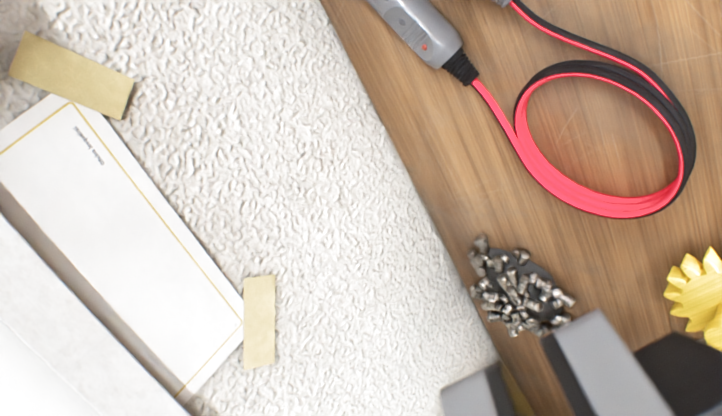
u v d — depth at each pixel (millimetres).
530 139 286
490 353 465
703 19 201
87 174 250
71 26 243
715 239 261
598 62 232
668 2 206
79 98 244
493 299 372
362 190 360
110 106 254
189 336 287
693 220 262
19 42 230
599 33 231
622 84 224
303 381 342
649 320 326
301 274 335
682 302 267
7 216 229
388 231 378
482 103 297
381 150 368
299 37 321
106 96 252
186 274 284
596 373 50
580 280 341
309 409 347
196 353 291
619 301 332
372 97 349
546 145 289
